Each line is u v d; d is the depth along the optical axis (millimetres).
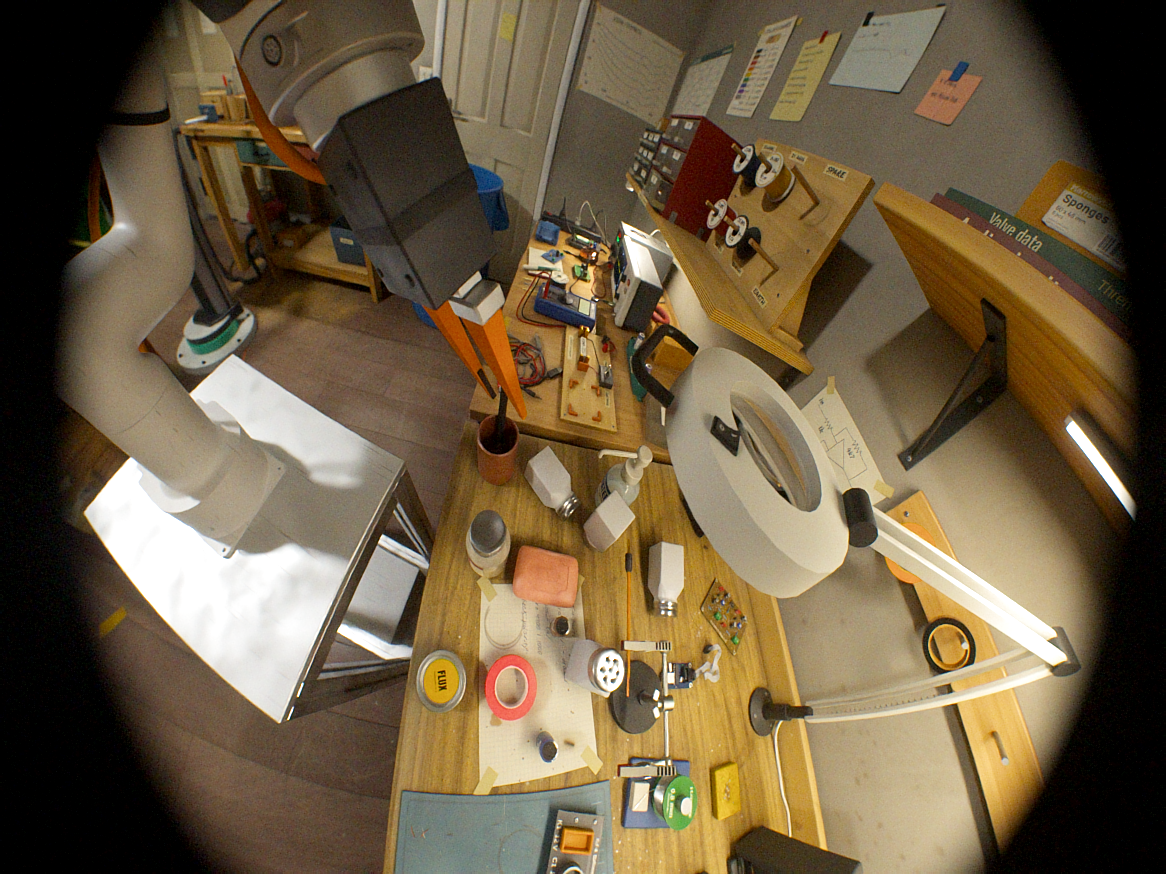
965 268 105
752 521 106
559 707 265
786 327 410
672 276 1060
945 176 199
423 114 78
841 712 221
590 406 559
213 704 316
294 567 214
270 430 271
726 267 517
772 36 534
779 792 249
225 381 260
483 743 216
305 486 265
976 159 157
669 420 155
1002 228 92
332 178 87
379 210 81
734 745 284
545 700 265
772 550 103
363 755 481
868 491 298
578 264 964
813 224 315
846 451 343
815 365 422
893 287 287
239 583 171
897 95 246
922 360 244
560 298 697
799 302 376
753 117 631
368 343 1316
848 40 314
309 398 1000
